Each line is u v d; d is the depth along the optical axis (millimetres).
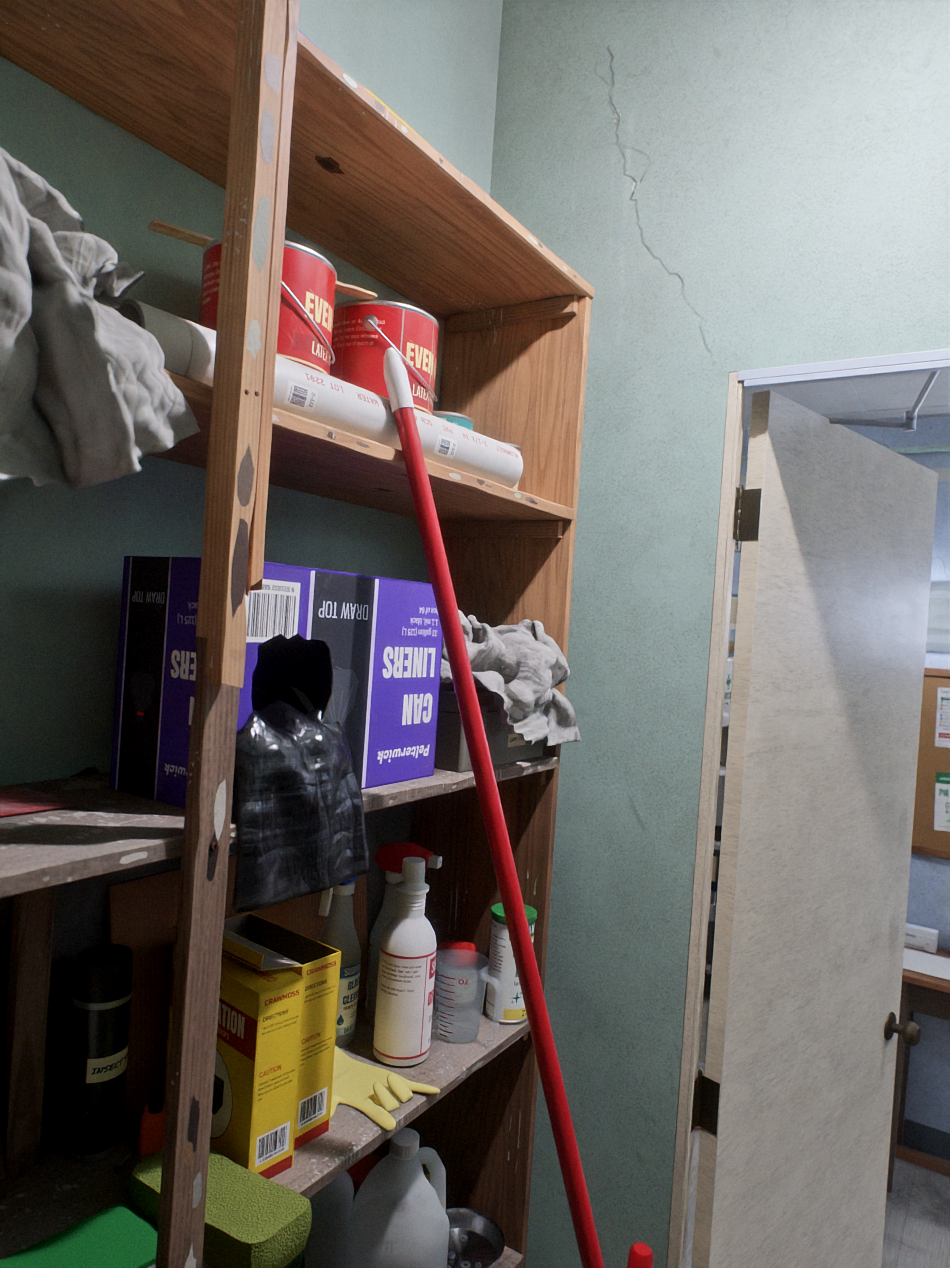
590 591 1567
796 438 1524
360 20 1369
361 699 1055
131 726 958
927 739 3142
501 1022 1403
